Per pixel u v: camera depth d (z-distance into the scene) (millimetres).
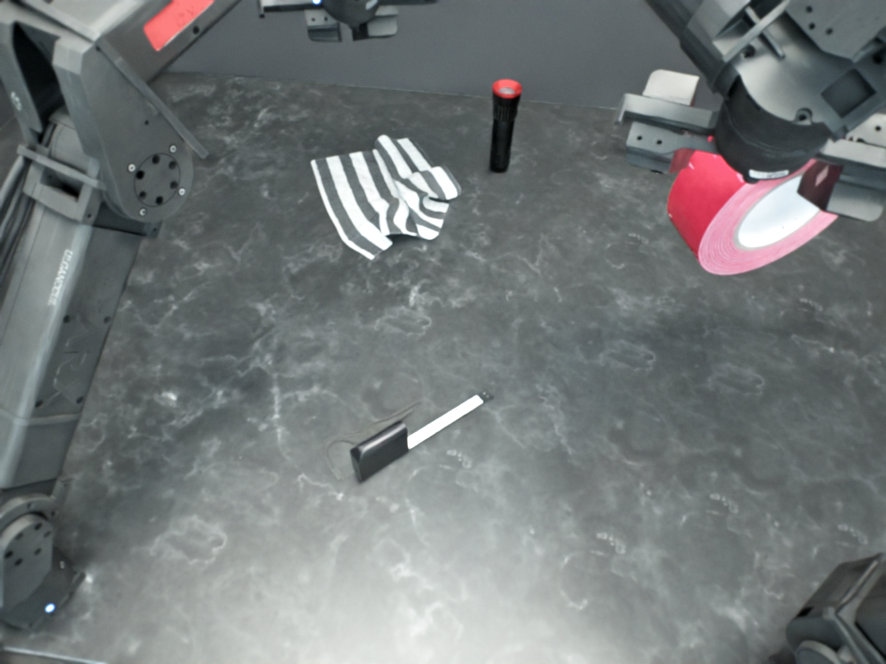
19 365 396
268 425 612
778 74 261
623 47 931
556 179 880
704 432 623
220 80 1026
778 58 260
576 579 526
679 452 607
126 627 489
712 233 464
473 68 981
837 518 568
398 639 492
